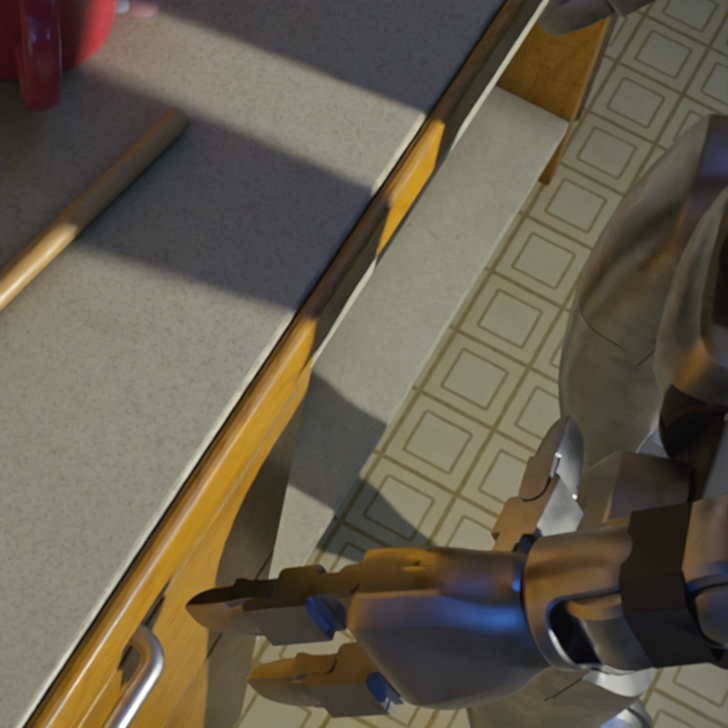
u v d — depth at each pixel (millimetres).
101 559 681
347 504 1709
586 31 1716
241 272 749
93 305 734
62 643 663
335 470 1603
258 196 769
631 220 1119
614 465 963
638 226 1106
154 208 760
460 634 824
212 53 802
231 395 721
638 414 1247
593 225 1897
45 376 716
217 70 798
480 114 1812
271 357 734
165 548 689
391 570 836
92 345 725
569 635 845
